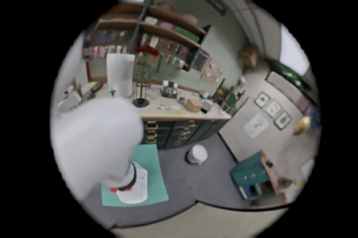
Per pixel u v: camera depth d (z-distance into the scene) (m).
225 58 0.921
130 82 0.438
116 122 0.057
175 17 0.239
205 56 0.827
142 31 0.319
